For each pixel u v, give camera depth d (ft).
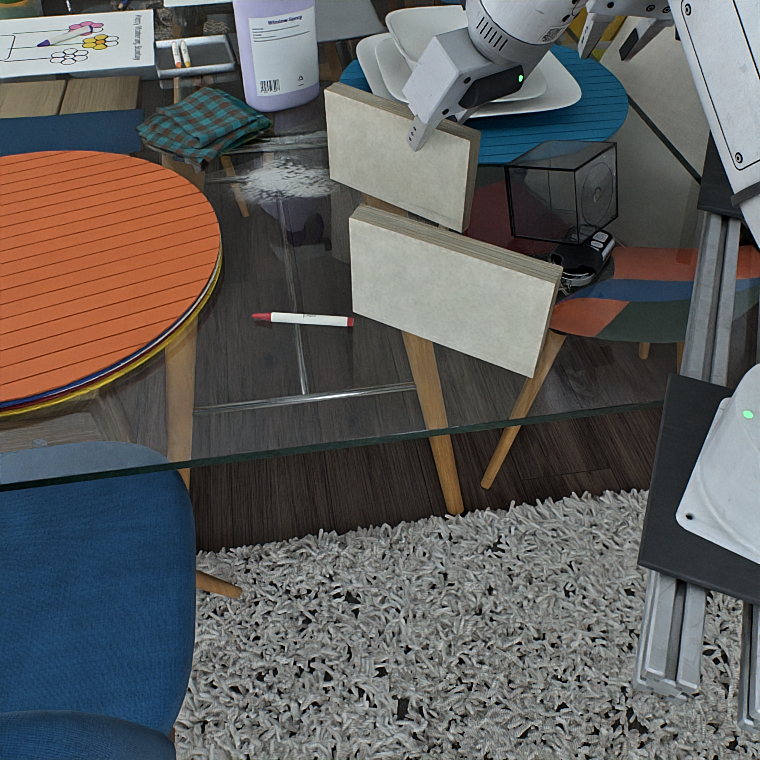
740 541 1.486
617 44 3.926
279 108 3.019
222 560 4.233
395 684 3.748
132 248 2.278
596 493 4.669
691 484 1.585
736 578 1.448
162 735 1.510
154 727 2.239
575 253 2.271
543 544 4.329
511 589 4.121
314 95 3.076
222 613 4.050
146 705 2.265
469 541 4.330
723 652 3.915
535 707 3.675
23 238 2.308
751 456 1.387
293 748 3.539
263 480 4.710
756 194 0.901
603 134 2.908
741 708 1.364
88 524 2.700
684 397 1.784
